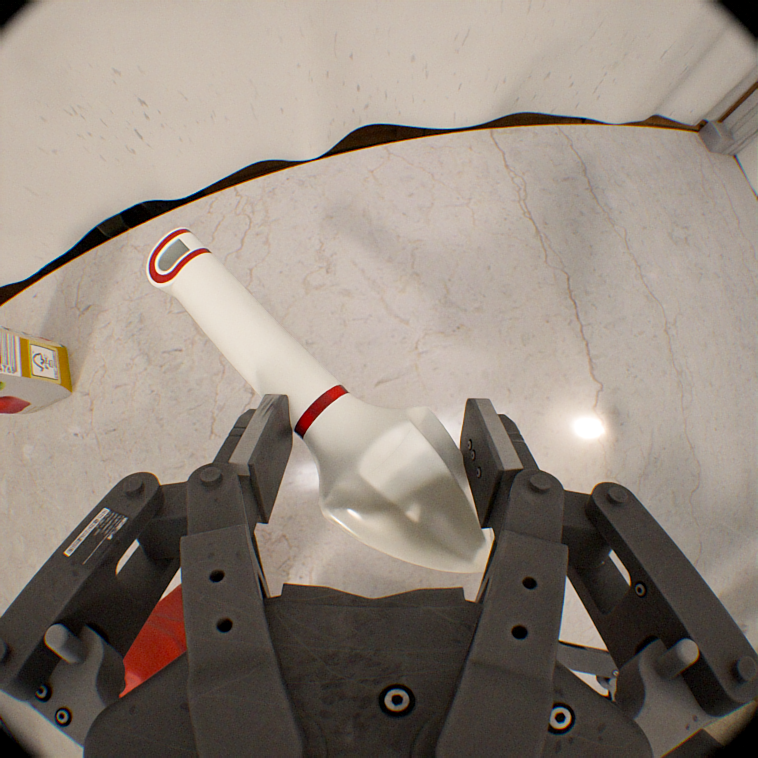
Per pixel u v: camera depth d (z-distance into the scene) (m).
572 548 0.072
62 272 0.303
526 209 0.305
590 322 0.292
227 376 0.288
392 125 0.517
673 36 0.173
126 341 0.293
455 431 0.282
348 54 0.219
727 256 0.302
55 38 0.103
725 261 0.301
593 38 0.206
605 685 0.124
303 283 0.297
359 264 0.298
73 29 0.104
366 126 0.512
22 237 0.247
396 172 0.309
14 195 0.201
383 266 0.298
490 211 0.304
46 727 0.230
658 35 0.179
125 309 0.296
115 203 0.294
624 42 0.202
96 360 0.291
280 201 0.307
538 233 0.302
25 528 0.270
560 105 0.304
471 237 0.301
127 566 0.070
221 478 0.075
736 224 0.308
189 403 0.286
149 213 0.673
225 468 0.079
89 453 0.281
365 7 0.180
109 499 0.066
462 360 0.288
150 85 0.177
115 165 0.246
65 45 0.112
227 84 0.212
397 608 0.051
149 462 0.280
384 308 0.294
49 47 0.107
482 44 0.211
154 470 0.279
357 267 0.298
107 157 0.233
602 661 0.128
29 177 0.200
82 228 0.297
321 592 0.054
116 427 0.283
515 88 0.277
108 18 0.111
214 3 0.139
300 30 0.172
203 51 0.174
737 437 0.277
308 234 0.302
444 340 0.290
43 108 0.153
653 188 0.311
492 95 0.276
